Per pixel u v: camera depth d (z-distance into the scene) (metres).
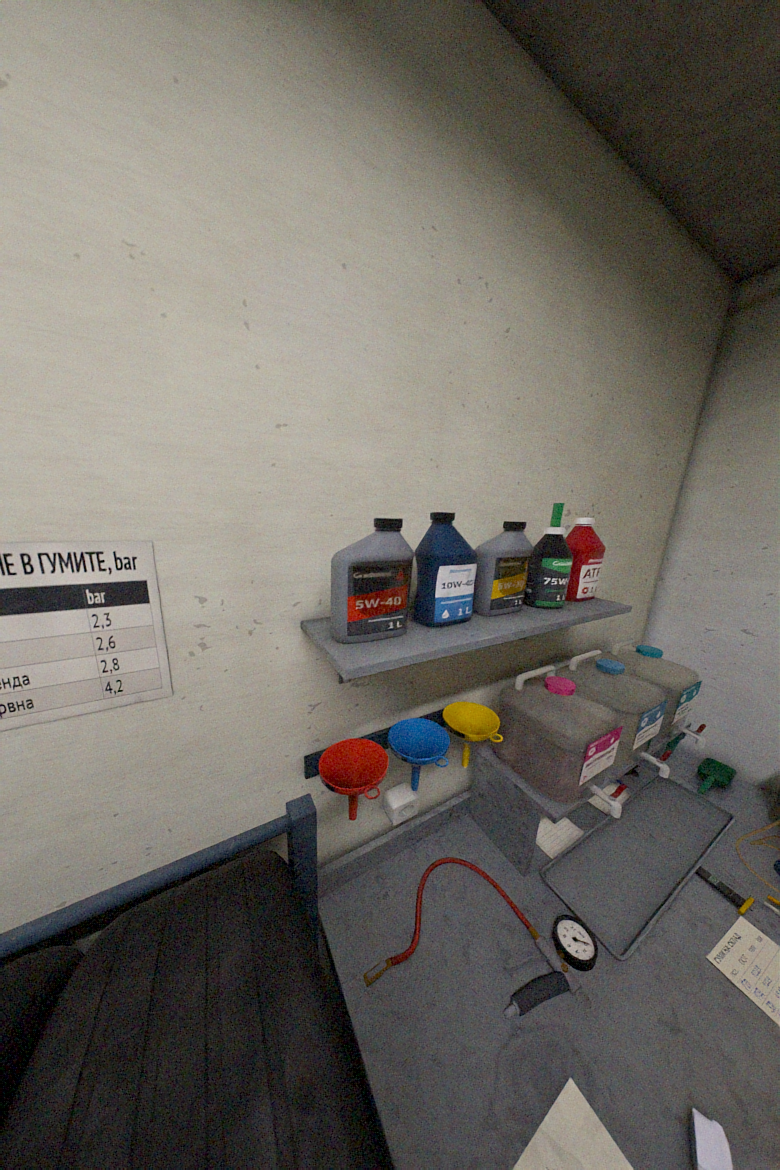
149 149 0.337
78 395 0.353
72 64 0.301
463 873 0.738
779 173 0.667
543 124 0.547
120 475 0.386
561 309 0.663
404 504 0.588
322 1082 0.230
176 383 0.391
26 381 0.333
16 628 0.371
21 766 0.405
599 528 0.924
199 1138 0.206
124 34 0.311
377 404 0.520
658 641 1.217
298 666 0.560
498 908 0.673
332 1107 0.221
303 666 0.565
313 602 0.546
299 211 0.411
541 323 0.646
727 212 0.753
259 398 0.438
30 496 0.353
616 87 0.542
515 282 0.593
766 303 0.924
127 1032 0.253
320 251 0.432
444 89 0.460
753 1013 0.538
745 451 0.984
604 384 0.785
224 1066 0.234
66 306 0.334
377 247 0.465
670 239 0.779
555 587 0.640
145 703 0.457
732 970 0.587
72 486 0.368
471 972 0.577
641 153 0.638
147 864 0.512
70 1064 0.239
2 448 0.335
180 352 0.386
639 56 0.506
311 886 0.484
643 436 0.924
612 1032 0.513
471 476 0.650
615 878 0.734
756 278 0.937
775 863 0.766
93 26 0.302
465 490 0.650
